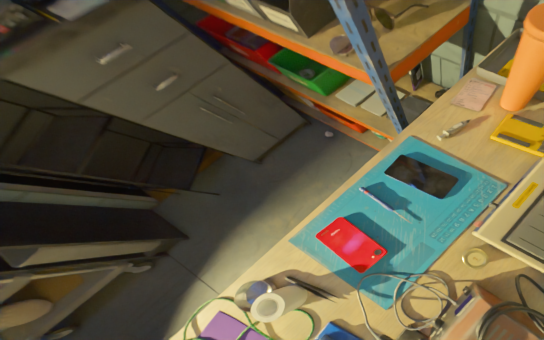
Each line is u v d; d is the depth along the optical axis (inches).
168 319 41.64
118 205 43.50
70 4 21.91
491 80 17.72
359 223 14.65
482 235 11.69
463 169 15.48
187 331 13.26
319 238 14.08
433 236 14.18
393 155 16.06
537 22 10.00
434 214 14.61
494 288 13.23
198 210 48.00
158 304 42.53
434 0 18.79
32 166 30.49
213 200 48.55
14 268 29.28
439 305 13.08
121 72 25.87
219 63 31.97
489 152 15.93
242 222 46.74
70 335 41.55
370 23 12.66
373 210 14.88
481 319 9.48
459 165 15.59
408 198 15.02
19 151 35.28
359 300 12.88
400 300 13.26
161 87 28.51
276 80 35.06
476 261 12.90
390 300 13.16
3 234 28.02
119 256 39.01
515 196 12.25
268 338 12.81
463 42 23.60
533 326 10.61
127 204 44.54
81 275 39.00
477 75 18.05
